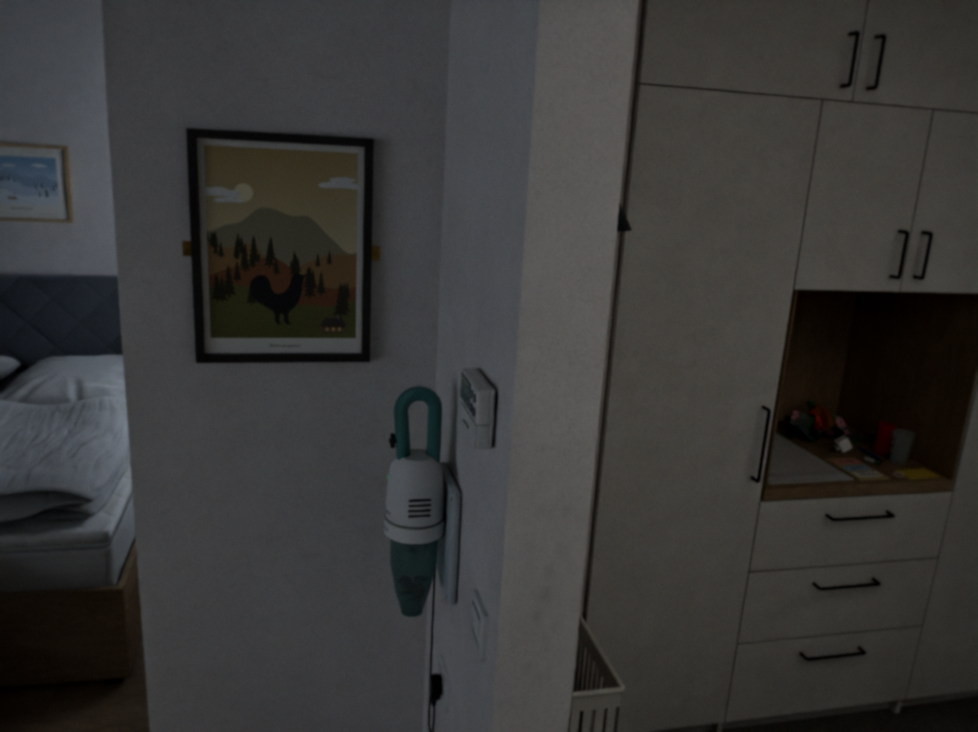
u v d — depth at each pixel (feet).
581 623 7.290
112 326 14.236
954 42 7.025
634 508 7.589
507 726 3.991
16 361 13.826
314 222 5.003
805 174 7.048
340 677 5.952
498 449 3.788
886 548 8.428
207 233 4.879
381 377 5.396
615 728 6.544
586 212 3.361
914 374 8.885
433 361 5.447
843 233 7.292
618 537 7.637
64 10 13.034
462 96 4.540
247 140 4.754
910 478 8.344
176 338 5.028
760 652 8.426
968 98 7.206
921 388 8.785
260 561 5.560
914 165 7.267
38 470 9.024
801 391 9.990
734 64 6.634
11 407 10.827
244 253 4.959
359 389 5.384
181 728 5.773
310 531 5.582
